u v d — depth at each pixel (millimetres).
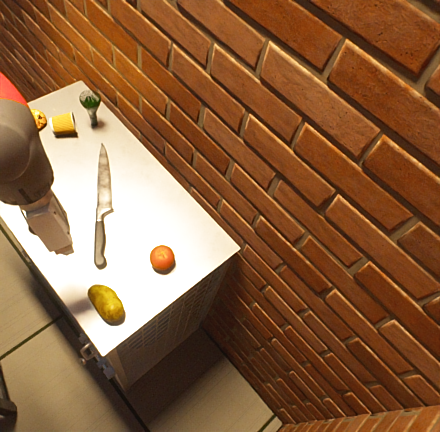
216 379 1697
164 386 1654
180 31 751
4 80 548
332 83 554
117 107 1178
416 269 625
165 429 1577
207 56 731
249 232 972
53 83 1517
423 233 576
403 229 602
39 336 1681
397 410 892
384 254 660
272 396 1560
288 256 892
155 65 884
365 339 841
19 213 1006
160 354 1673
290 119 655
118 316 879
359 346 871
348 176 625
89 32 1043
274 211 839
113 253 990
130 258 990
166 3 738
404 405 864
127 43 926
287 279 958
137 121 1117
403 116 500
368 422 960
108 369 1157
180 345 1745
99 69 1122
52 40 1283
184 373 1690
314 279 862
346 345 912
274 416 1660
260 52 627
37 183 609
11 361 1618
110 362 1053
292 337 1113
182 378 1679
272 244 917
